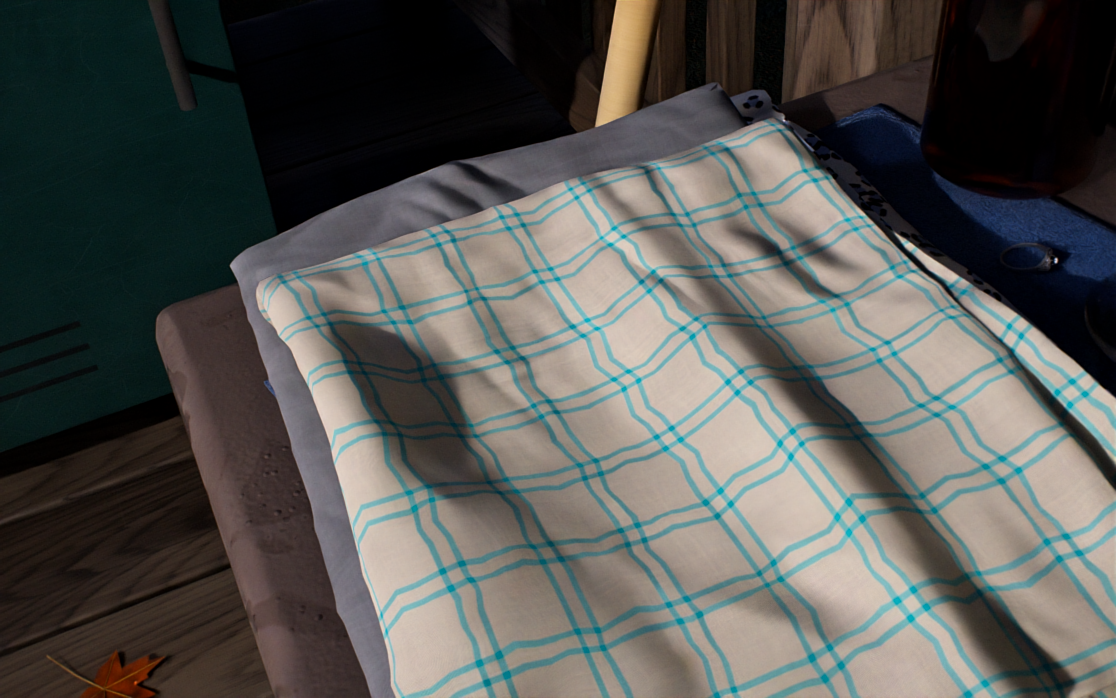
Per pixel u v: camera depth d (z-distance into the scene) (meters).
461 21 1.875
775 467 0.389
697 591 0.368
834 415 0.404
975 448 0.393
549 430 0.420
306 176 1.587
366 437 0.392
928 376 0.417
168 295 1.074
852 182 0.542
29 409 1.082
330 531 0.403
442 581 0.357
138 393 1.119
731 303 0.448
